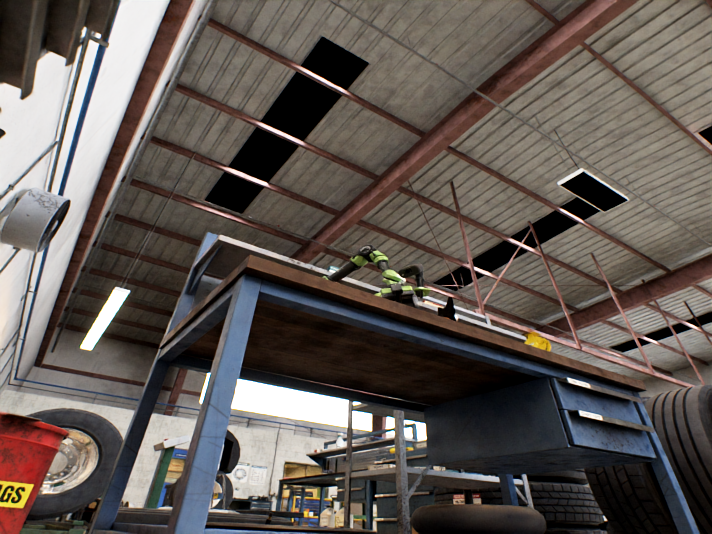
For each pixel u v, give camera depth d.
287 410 18.081
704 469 1.627
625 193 9.963
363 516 7.511
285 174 9.476
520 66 6.919
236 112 8.062
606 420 1.334
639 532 1.755
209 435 0.713
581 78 7.428
